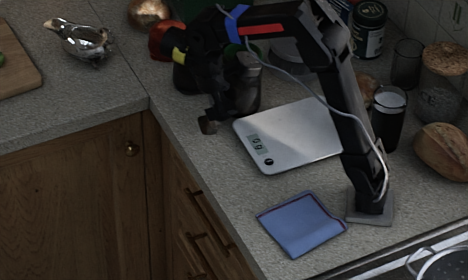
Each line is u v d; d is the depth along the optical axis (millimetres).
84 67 2402
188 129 2268
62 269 2653
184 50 2052
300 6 1872
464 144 2146
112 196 2572
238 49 2223
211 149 2228
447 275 1932
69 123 2286
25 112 2297
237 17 1951
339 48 1890
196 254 2538
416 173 2189
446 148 2137
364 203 2073
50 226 2531
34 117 2286
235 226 2082
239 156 2215
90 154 2434
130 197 2591
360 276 1999
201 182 2186
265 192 2146
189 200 2459
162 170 2575
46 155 2383
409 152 2231
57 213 2513
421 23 2417
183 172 2422
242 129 2245
